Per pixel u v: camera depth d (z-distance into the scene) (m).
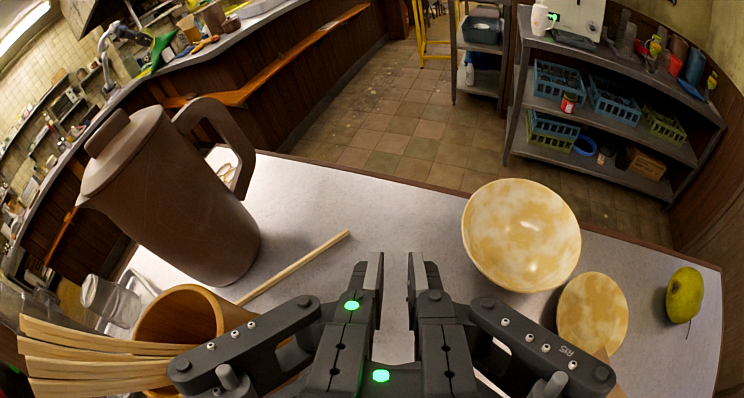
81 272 1.357
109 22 1.627
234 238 0.278
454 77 1.661
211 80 1.387
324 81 2.058
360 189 0.352
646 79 0.568
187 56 1.165
